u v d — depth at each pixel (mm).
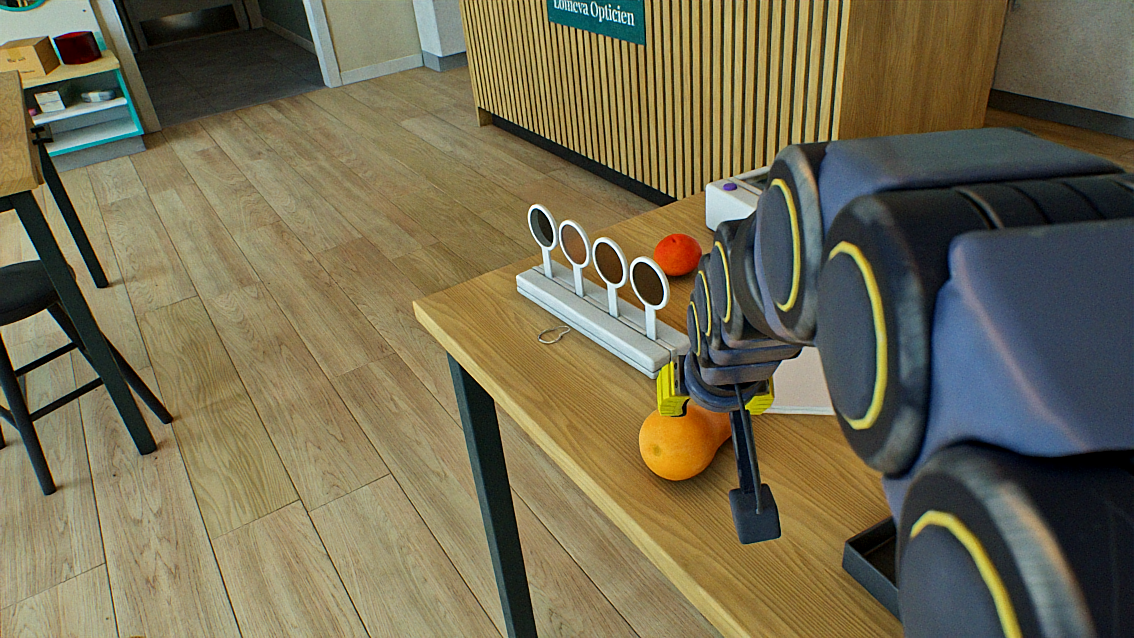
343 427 2019
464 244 2833
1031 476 95
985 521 95
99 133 4029
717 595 601
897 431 126
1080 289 111
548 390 835
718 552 635
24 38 3868
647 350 836
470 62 3743
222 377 2263
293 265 2822
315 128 4145
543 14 3055
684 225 1129
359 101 4494
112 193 3616
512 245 2790
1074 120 3202
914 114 2173
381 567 1621
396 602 1544
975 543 97
